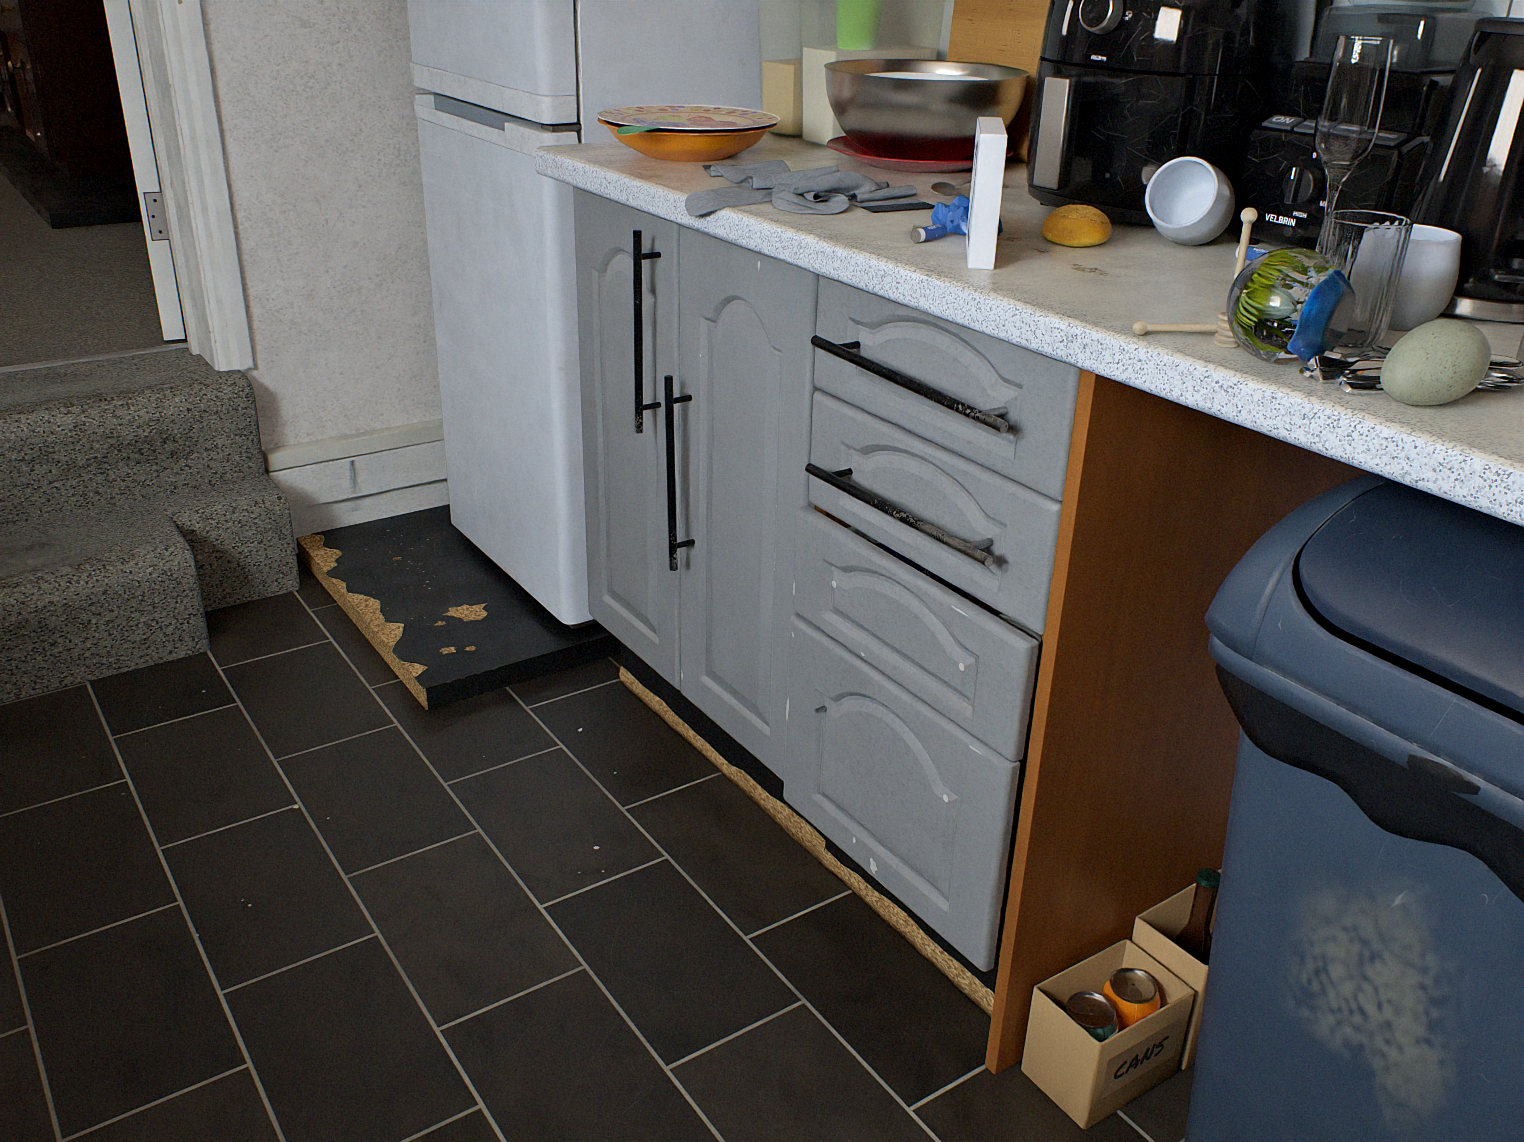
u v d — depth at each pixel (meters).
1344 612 1.036
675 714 2.182
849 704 1.595
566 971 1.686
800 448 1.583
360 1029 1.589
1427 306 1.108
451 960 1.698
